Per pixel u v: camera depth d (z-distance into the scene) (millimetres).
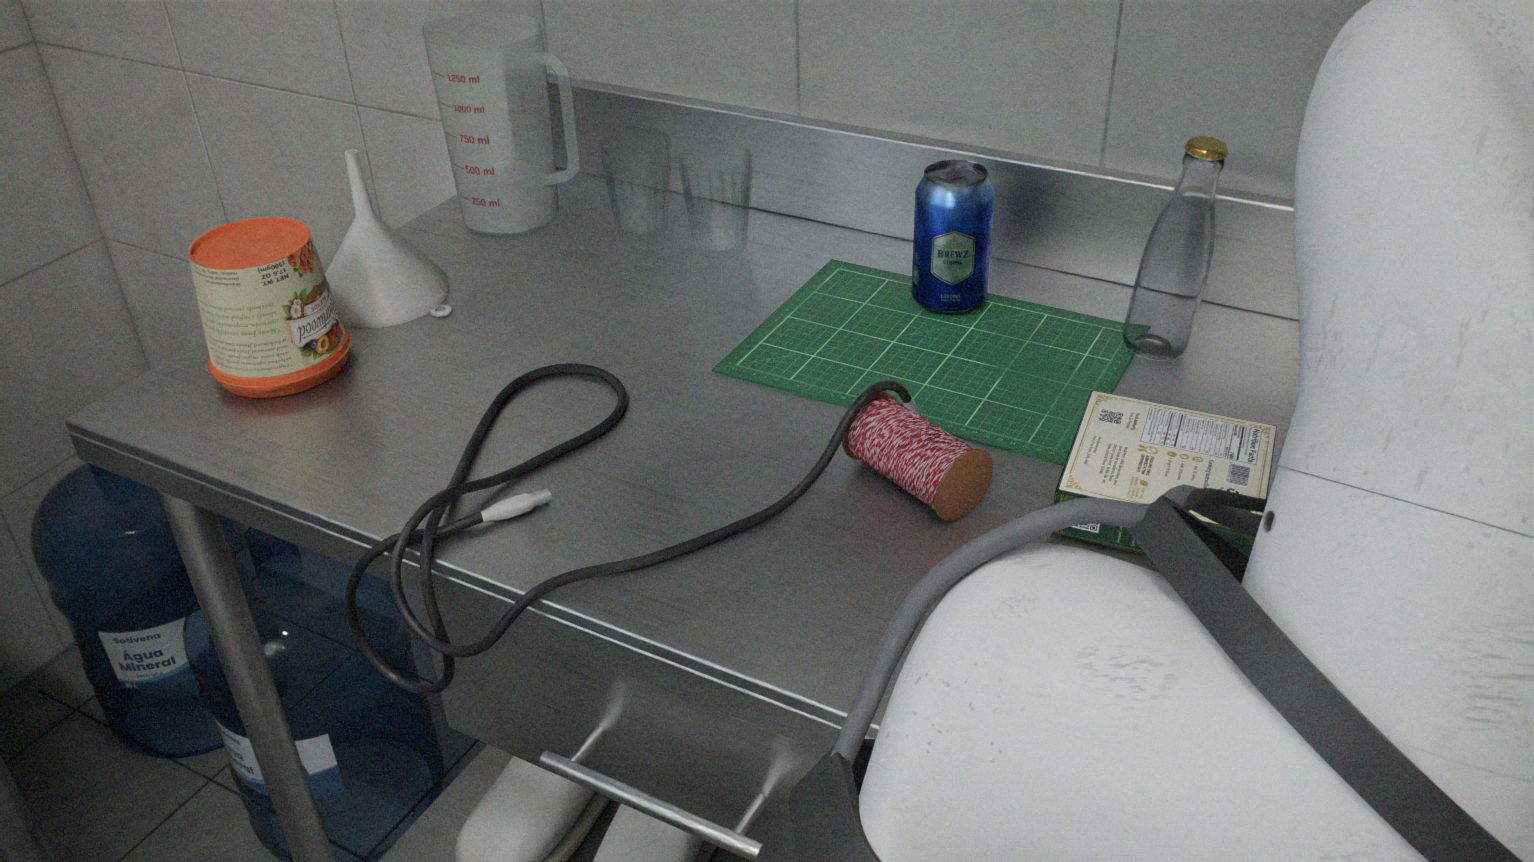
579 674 870
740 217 1303
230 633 1166
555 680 889
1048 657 309
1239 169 1077
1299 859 277
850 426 922
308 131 1615
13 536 1958
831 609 819
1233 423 910
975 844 314
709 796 869
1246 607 296
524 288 1190
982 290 1111
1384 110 300
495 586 851
